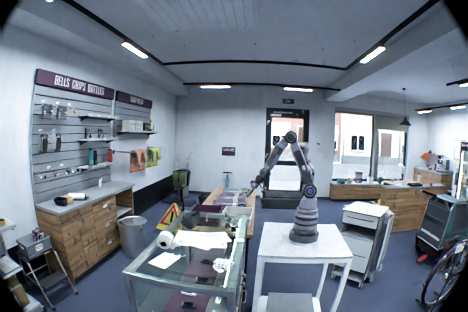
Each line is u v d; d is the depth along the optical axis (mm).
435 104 4960
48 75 1826
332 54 3176
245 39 2975
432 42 1421
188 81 5728
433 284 1577
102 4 1751
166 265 980
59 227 1719
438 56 1643
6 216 1319
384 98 5671
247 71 4673
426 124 5518
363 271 1988
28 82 1590
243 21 1985
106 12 1939
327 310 1742
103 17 2037
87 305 1537
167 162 5899
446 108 4442
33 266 1555
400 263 2311
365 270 1966
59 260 1650
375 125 5812
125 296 1858
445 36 1193
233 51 3493
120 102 3500
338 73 4143
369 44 2508
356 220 2124
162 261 1012
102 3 1732
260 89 6057
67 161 2328
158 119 5203
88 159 2673
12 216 1405
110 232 2608
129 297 887
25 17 1121
